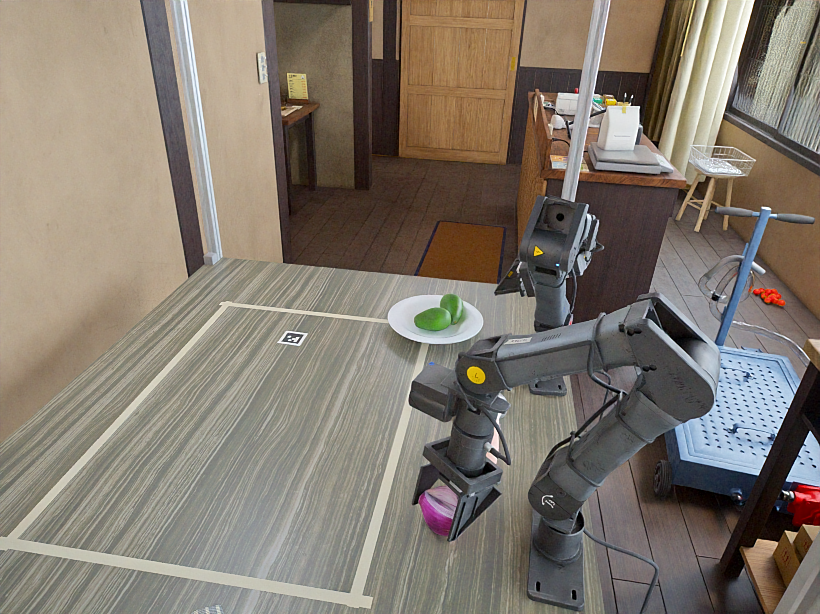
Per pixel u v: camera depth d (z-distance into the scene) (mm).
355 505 903
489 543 849
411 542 846
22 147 1262
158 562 803
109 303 1614
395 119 5701
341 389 1161
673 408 614
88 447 995
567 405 1139
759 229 2268
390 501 912
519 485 950
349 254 3685
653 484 2012
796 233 3436
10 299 1272
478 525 876
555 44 5164
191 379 1174
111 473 945
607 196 2384
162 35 1722
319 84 4502
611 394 2478
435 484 946
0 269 1238
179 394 1131
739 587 1682
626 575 1705
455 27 5202
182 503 895
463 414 795
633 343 606
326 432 1048
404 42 5320
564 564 809
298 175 4892
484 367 746
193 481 935
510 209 4550
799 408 1410
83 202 1469
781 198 3656
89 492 908
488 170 5521
